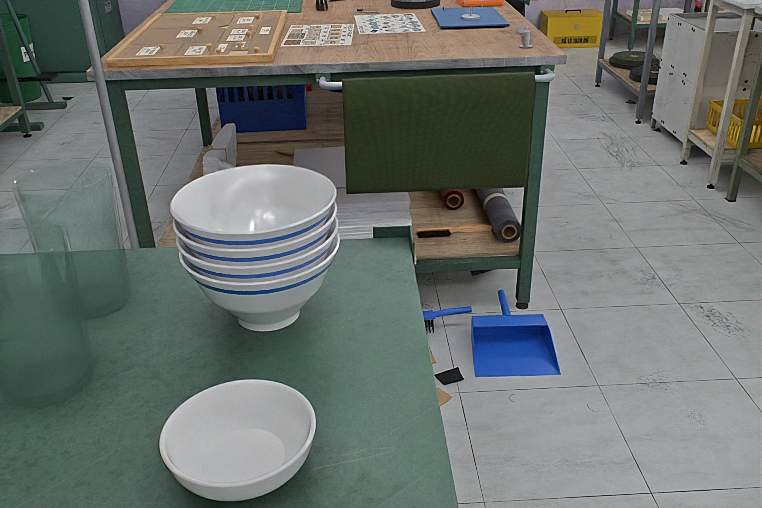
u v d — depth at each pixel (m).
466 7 2.569
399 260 0.624
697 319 2.364
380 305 0.562
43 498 0.400
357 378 0.485
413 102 1.945
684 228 2.927
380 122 1.968
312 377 0.487
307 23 2.444
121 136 2.076
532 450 1.864
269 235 0.464
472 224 2.553
